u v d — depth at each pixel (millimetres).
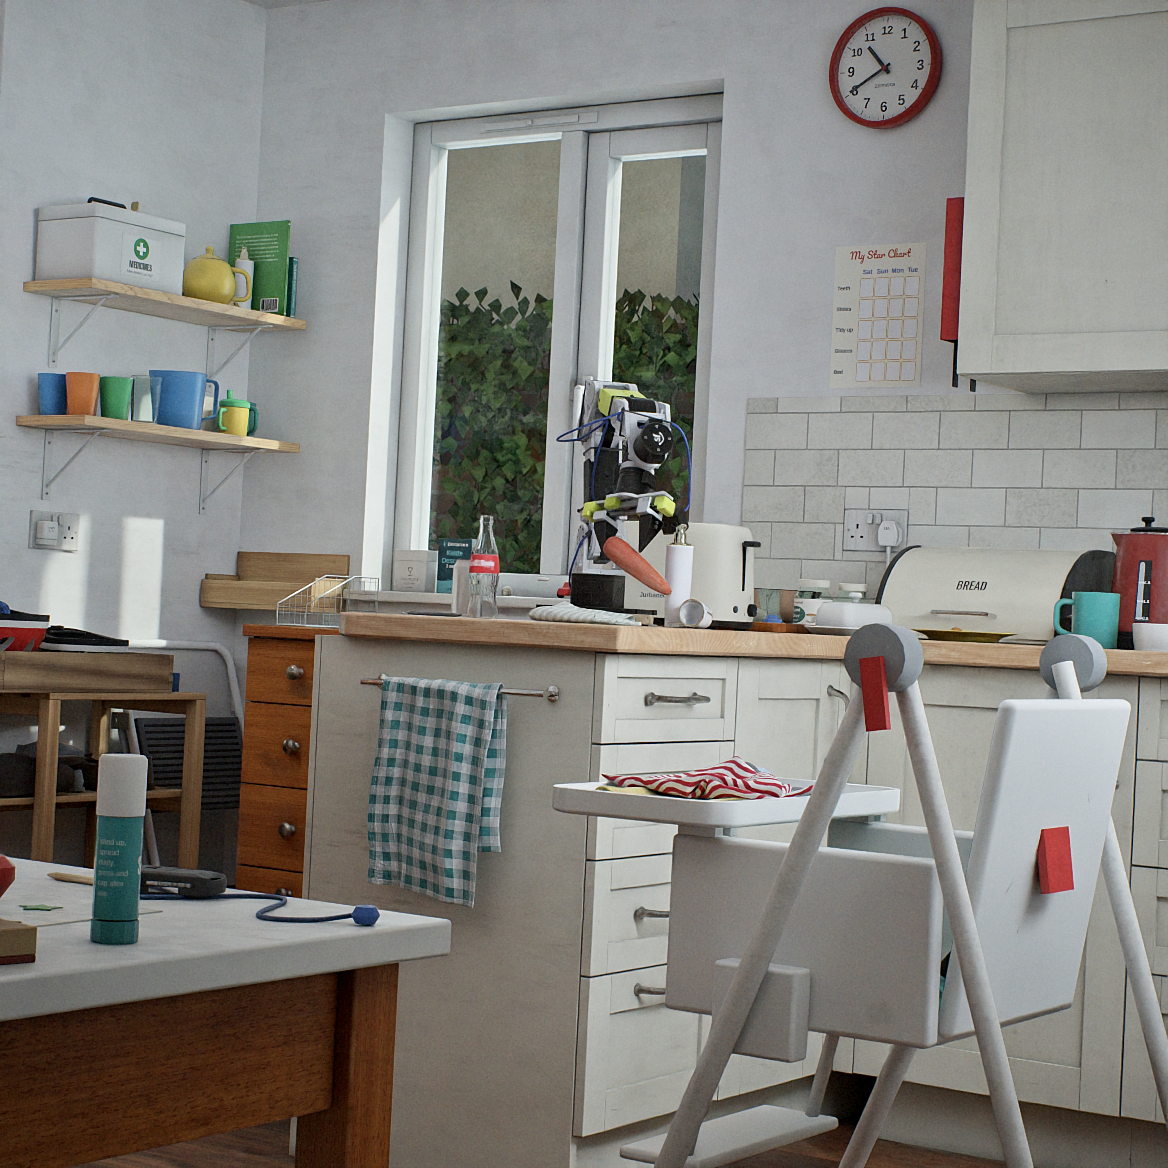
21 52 5207
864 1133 2988
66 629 5217
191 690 5715
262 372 5821
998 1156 4080
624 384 4101
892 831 2906
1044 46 4331
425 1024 3717
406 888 3686
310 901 1476
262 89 5859
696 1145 2730
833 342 4918
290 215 5790
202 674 5745
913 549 4560
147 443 5566
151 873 1459
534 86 5386
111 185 5444
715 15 5118
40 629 4860
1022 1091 3996
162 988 1217
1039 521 4637
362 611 5608
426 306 5697
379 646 3802
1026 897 2579
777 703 4012
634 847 3638
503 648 3662
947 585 4407
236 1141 3942
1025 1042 4005
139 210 5521
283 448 5637
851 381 4890
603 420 4079
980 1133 4100
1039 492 4639
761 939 2502
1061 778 2597
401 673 3774
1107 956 3921
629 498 3859
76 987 1167
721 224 5087
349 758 3827
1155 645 3928
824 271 4939
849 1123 4328
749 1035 2542
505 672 3658
